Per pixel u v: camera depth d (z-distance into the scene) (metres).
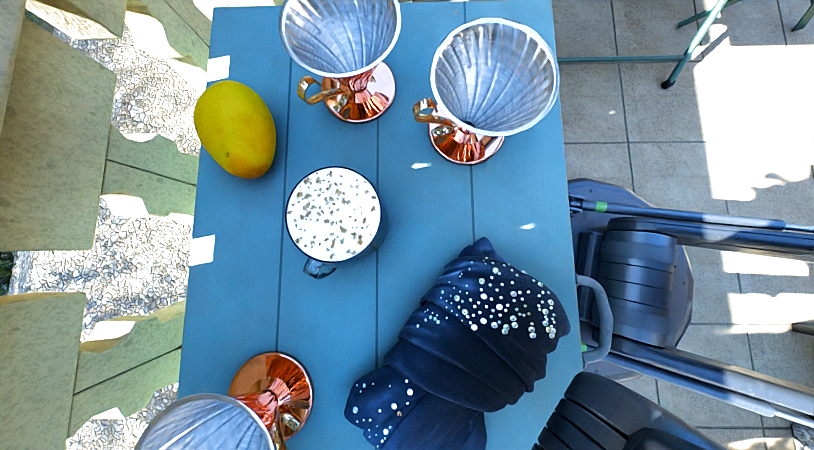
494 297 0.211
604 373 0.516
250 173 0.257
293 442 0.256
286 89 0.302
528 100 0.220
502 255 0.274
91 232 0.237
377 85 0.295
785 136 0.822
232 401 0.176
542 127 0.290
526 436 0.252
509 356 0.204
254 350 0.267
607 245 0.488
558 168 0.284
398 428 0.220
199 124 0.231
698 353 0.749
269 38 0.311
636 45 0.871
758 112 0.834
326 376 0.263
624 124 0.838
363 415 0.222
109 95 0.252
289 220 0.185
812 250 0.357
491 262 0.228
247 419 0.240
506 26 0.208
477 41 0.218
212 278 0.277
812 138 0.819
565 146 0.833
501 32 0.212
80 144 0.229
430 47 0.305
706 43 0.866
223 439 0.219
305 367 0.264
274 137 0.267
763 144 0.821
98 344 0.262
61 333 0.216
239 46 0.310
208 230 0.284
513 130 0.195
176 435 0.192
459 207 0.281
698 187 0.808
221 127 0.229
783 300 0.763
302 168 0.290
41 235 0.204
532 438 0.252
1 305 0.184
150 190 0.296
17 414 0.191
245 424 0.236
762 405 0.367
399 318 0.268
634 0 0.891
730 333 0.754
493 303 0.211
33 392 0.199
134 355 0.277
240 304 0.273
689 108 0.840
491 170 0.285
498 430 0.253
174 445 0.192
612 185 0.566
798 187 0.802
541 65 0.208
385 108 0.292
